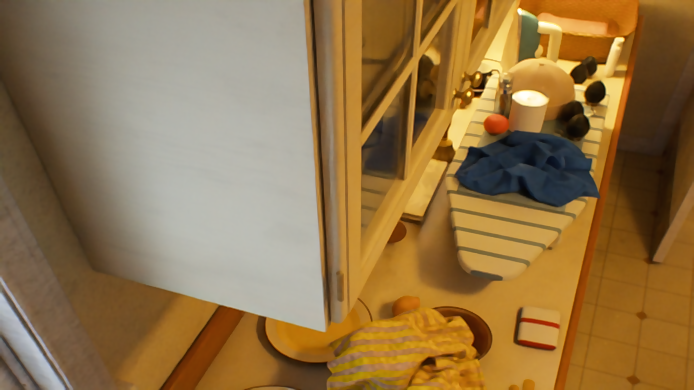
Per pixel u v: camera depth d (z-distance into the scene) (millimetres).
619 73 2172
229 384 1348
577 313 1466
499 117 1740
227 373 1367
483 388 1296
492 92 1918
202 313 1329
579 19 2428
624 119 3158
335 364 1239
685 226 2878
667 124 3090
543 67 1784
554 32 2009
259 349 1409
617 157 3225
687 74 2885
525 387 1330
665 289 2626
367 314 1452
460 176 1623
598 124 1799
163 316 1185
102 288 988
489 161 1638
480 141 1750
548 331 1410
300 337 1423
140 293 1091
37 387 1002
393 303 1494
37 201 812
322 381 1351
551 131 1776
